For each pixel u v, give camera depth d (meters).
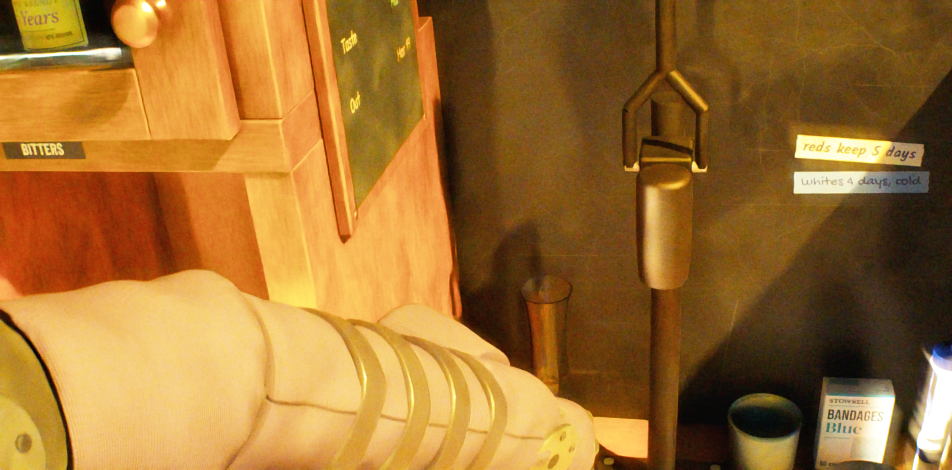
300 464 0.368
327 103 0.682
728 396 1.102
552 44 0.951
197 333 0.317
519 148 1.015
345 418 0.374
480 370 0.479
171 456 0.297
